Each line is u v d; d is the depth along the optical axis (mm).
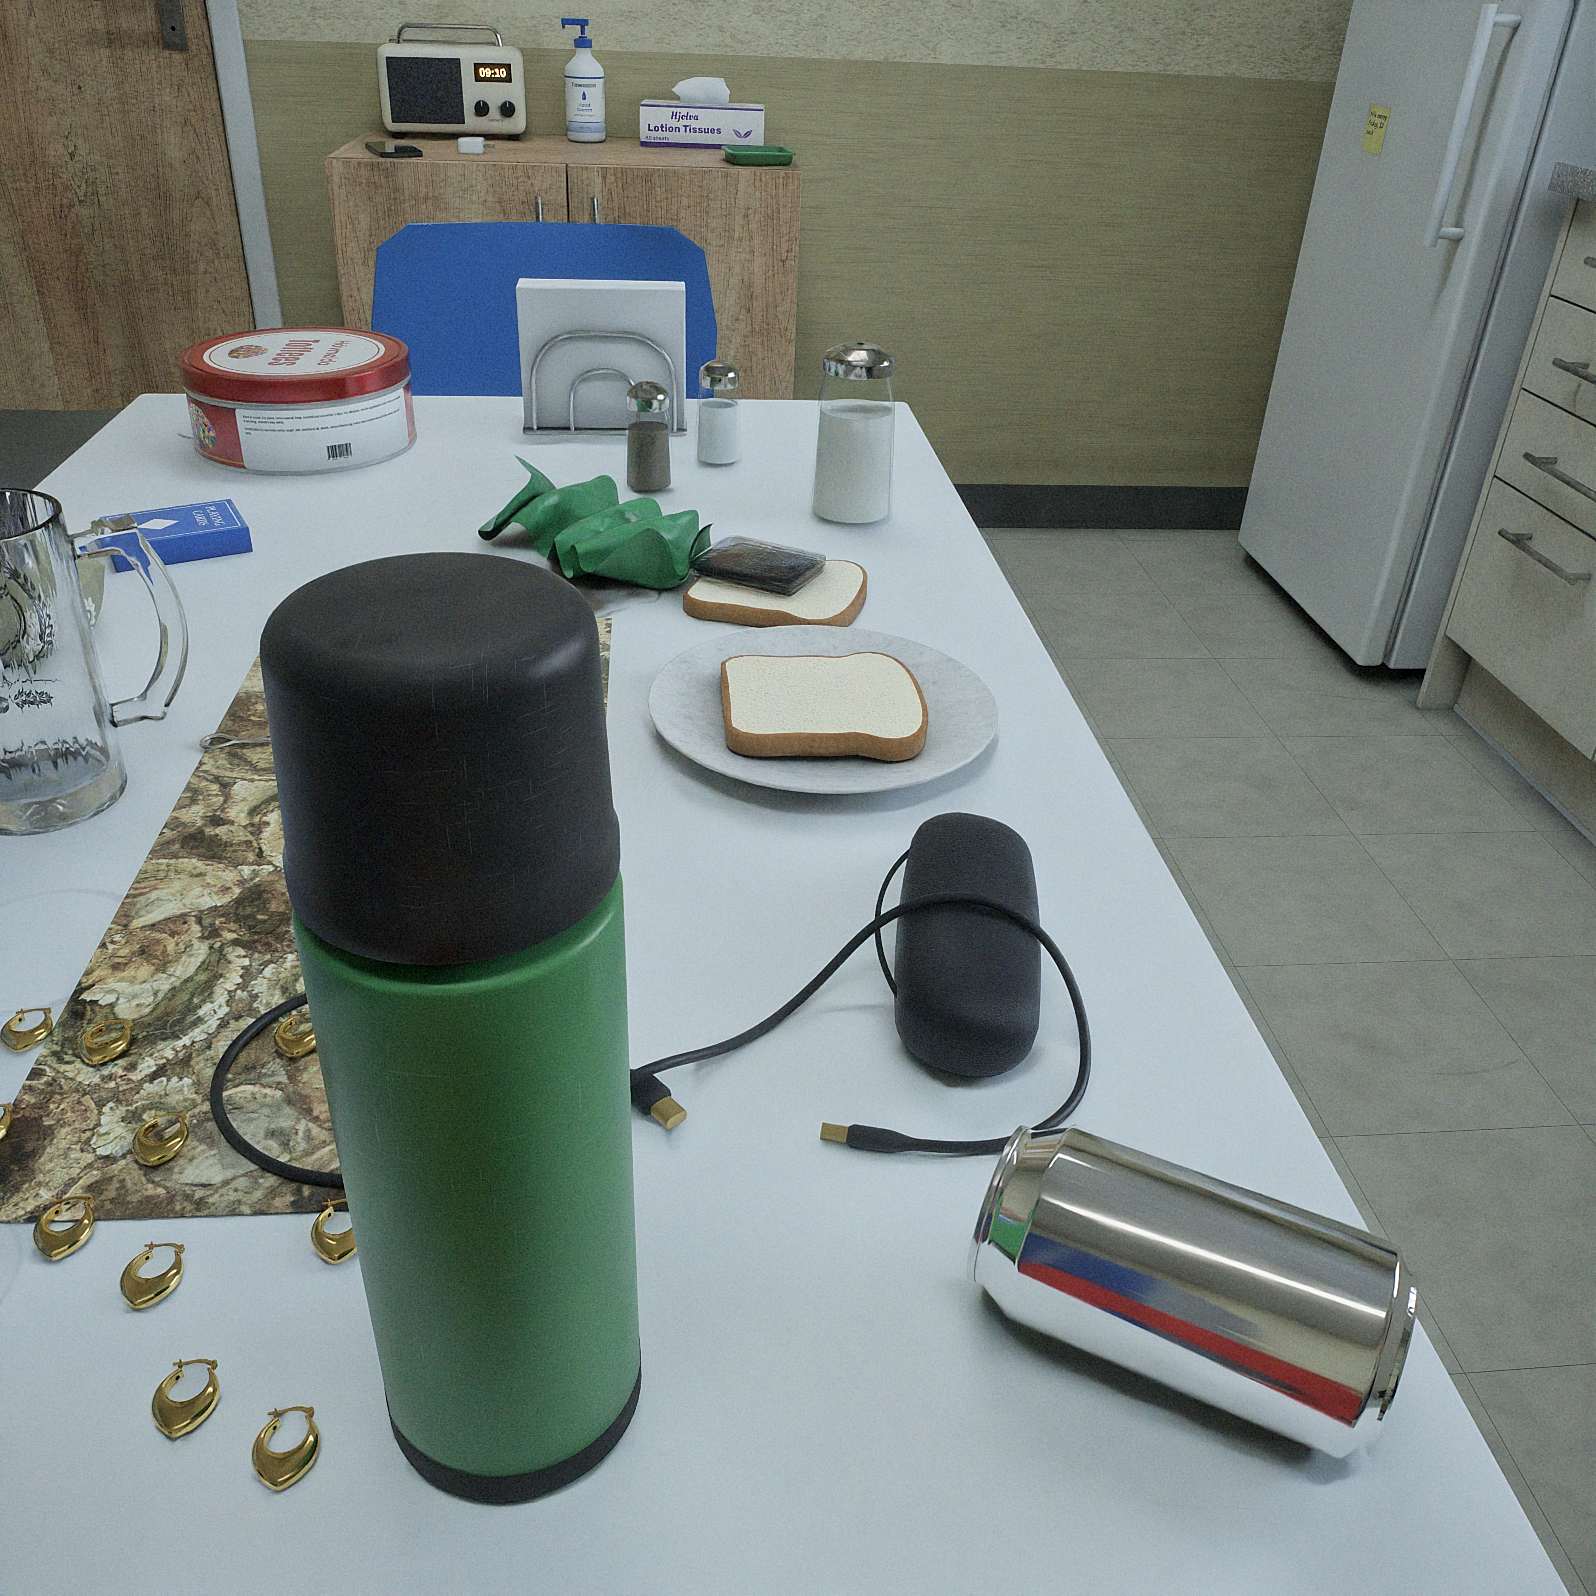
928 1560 380
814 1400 422
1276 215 2837
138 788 705
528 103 2601
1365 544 2457
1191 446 3090
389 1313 354
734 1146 511
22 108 2524
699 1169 500
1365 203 2431
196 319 2752
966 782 744
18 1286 444
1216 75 2684
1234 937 1845
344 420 1115
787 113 2652
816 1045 560
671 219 2338
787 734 734
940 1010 529
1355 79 2455
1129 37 2635
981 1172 505
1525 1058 1657
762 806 714
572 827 288
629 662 851
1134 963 614
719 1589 371
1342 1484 404
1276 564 2817
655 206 2325
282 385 1080
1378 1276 389
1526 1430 1225
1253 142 2757
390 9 2497
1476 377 2222
